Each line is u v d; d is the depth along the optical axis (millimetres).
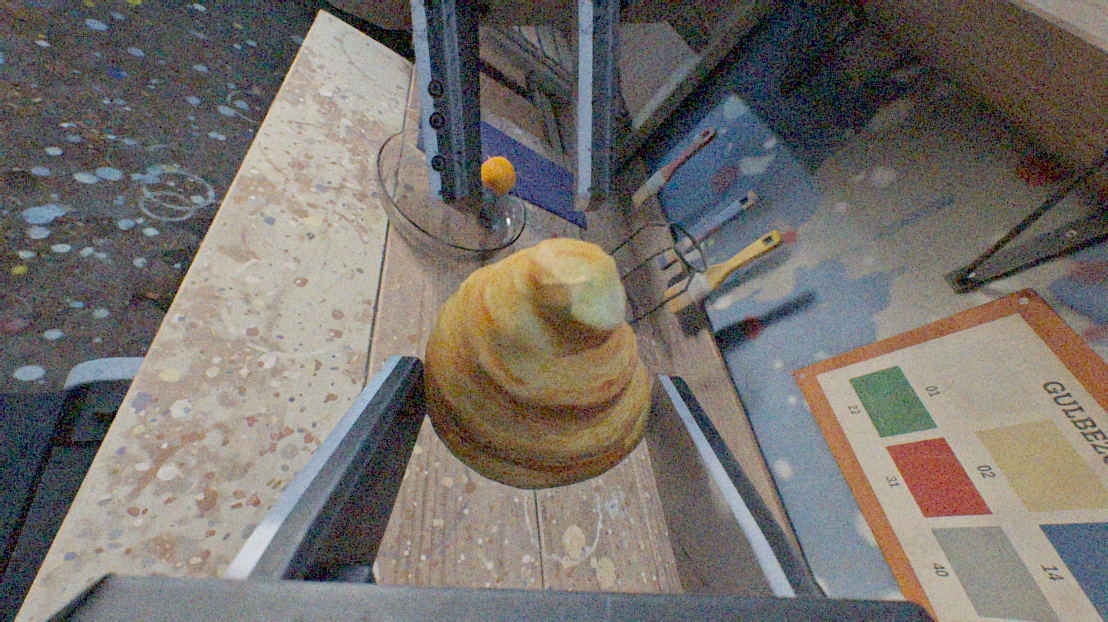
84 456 623
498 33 708
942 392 424
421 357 381
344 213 410
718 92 800
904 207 494
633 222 847
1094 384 344
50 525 569
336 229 394
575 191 95
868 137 547
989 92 413
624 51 1053
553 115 1237
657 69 913
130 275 924
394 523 295
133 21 1260
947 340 429
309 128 439
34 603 185
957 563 388
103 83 1105
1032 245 392
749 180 694
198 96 1271
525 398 51
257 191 362
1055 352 366
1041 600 342
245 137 1303
